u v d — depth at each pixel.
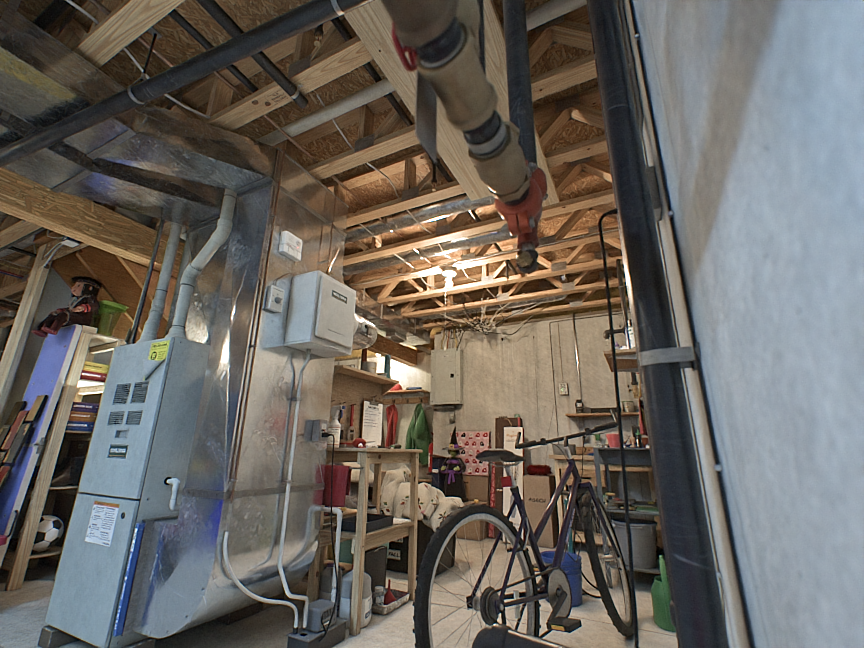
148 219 3.012
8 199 2.242
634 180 0.738
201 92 2.167
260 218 1.950
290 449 1.880
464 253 3.389
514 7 0.871
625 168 0.752
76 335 2.799
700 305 0.544
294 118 2.374
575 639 1.881
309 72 1.685
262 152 1.998
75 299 2.939
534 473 4.003
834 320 0.197
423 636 1.178
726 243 0.373
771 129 0.240
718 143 0.354
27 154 1.765
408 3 0.359
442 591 2.493
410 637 1.869
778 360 0.281
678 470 0.589
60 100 1.587
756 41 0.244
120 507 1.727
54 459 2.614
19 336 2.903
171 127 1.817
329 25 1.812
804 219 0.214
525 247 0.700
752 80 0.258
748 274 0.321
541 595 1.545
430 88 0.495
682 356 0.621
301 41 1.757
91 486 1.873
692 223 0.521
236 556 1.577
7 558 2.452
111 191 2.156
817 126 0.188
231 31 1.475
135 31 1.532
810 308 0.221
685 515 0.571
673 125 0.560
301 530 1.880
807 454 0.253
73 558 1.784
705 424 0.642
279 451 1.823
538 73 2.064
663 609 2.022
